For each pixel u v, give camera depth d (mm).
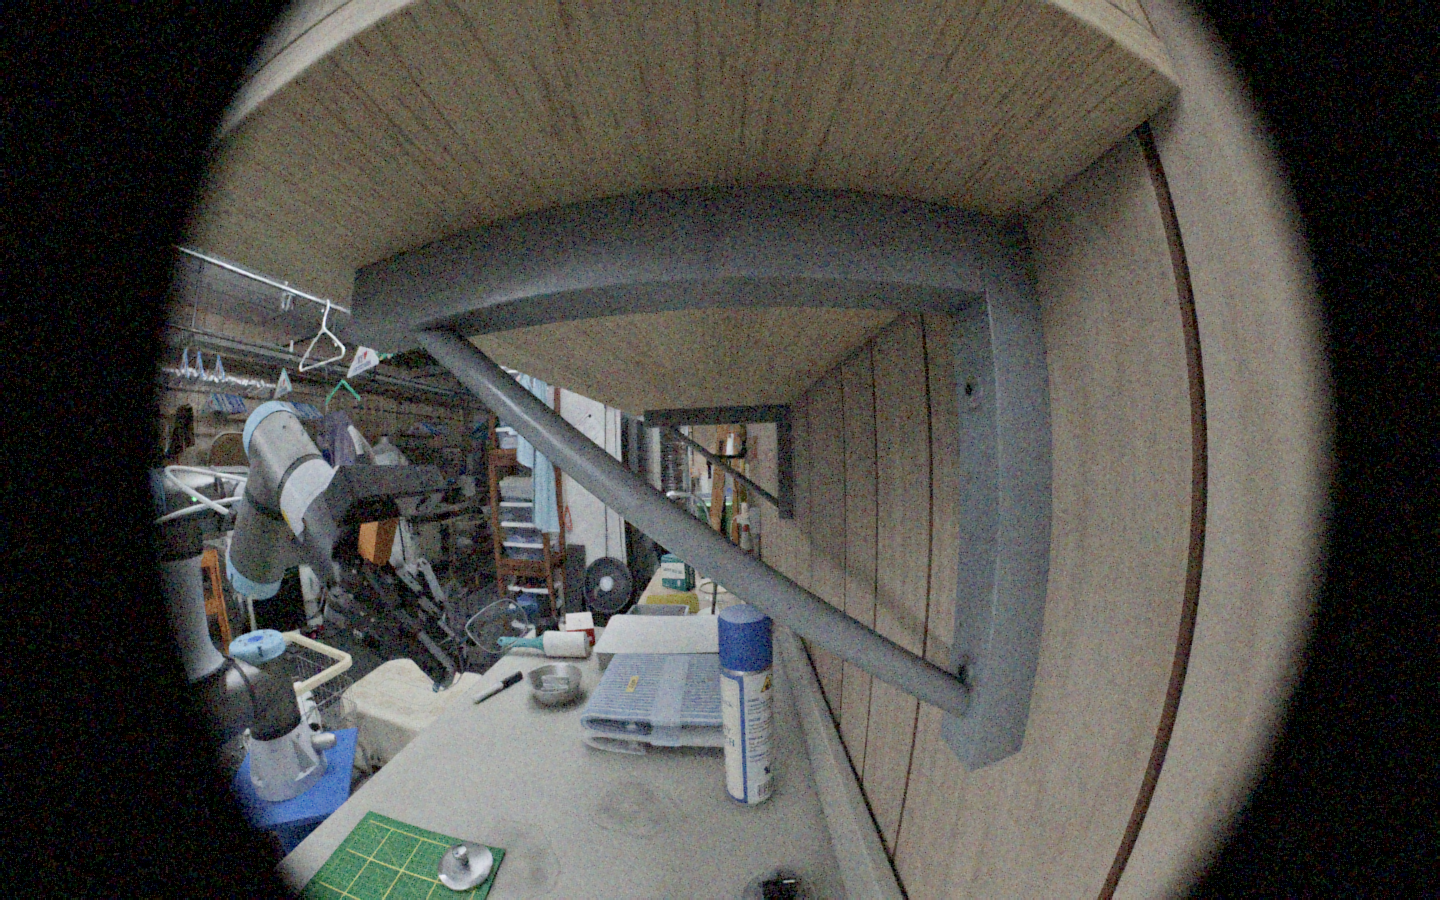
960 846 152
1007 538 125
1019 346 127
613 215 122
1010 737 125
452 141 76
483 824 320
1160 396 74
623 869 308
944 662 208
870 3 54
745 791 420
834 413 480
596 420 2585
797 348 360
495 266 120
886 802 268
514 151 88
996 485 128
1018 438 126
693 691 590
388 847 230
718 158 108
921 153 100
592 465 129
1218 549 53
